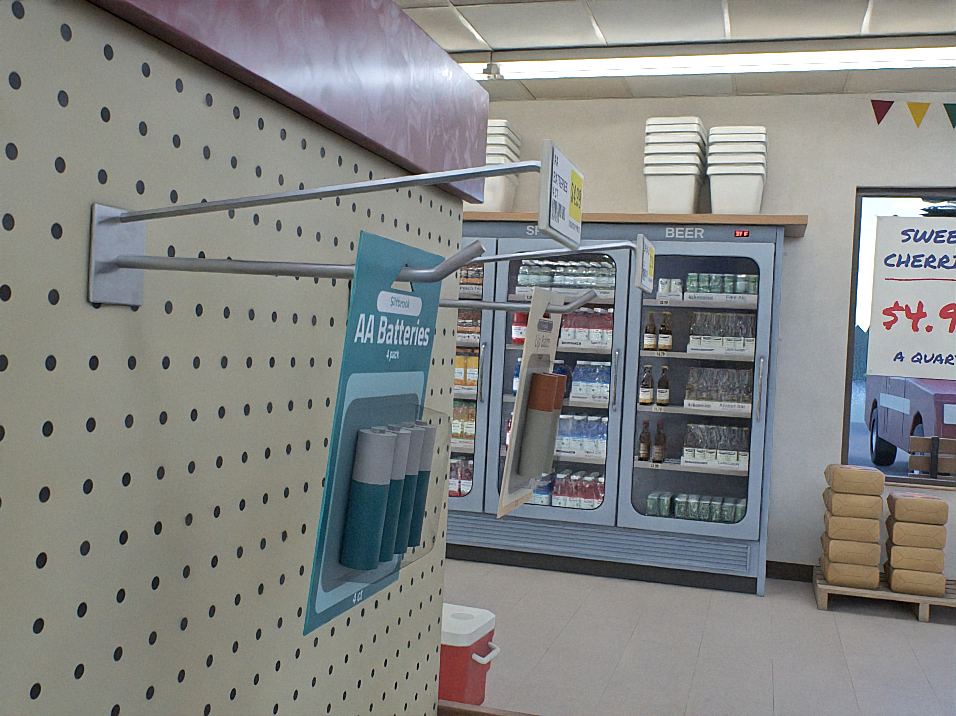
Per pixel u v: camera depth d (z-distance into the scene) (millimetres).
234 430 515
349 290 646
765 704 3651
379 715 741
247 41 480
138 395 434
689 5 4396
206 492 492
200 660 494
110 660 425
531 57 5148
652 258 626
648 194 5527
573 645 4260
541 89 5943
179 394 464
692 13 4496
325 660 641
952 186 5517
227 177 495
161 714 464
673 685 3809
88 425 403
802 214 5738
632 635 4457
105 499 416
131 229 418
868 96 5638
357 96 608
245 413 525
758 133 5322
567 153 6133
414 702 817
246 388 524
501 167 364
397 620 768
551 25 4763
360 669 700
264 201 391
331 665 650
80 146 389
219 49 456
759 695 3746
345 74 590
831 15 4424
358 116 611
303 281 582
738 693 3756
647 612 4868
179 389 464
